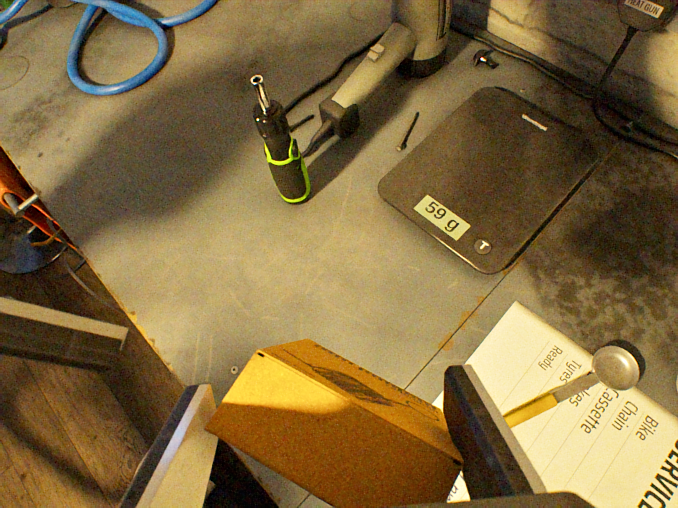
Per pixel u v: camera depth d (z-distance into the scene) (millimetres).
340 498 119
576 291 429
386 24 633
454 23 619
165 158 563
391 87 576
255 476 386
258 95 364
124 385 1401
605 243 448
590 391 387
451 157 494
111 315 1517
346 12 654
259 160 544
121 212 532
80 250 513
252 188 526
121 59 663
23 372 1457
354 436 121
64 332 94
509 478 91
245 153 552
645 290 422
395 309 441
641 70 490
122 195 543
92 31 705
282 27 654
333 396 123
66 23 724
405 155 524
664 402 376
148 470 101
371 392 145
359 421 121
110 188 550
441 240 450
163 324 460
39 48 702
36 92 652
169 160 560
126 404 1373
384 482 118
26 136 611
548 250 451
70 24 721
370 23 637
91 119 611
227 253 490
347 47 619
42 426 1368
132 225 521
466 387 125
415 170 491
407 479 117
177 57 650
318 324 442
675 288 419
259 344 440
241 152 553
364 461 119
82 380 1423
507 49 585
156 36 660
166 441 111
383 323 436
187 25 682
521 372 401
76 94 639
